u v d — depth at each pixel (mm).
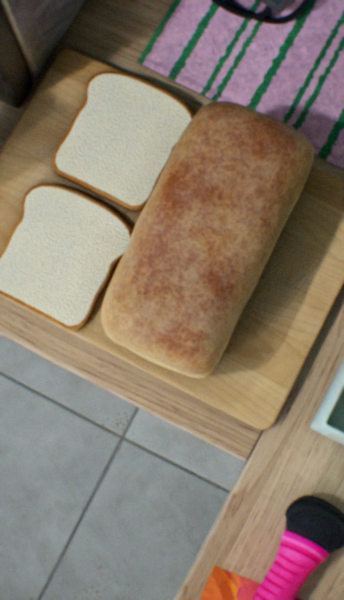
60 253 972
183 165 880
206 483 1872
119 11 1040
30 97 1028
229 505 972
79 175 982
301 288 981
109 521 1863
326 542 916
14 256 972
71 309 965
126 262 878
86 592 1844
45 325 996
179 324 857
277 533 969
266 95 1025
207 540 969
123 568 1851
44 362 1902
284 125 889
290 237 987
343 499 973
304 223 989
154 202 882
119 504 1867
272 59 1031
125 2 1042
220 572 963
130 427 1887
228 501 974
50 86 1008
